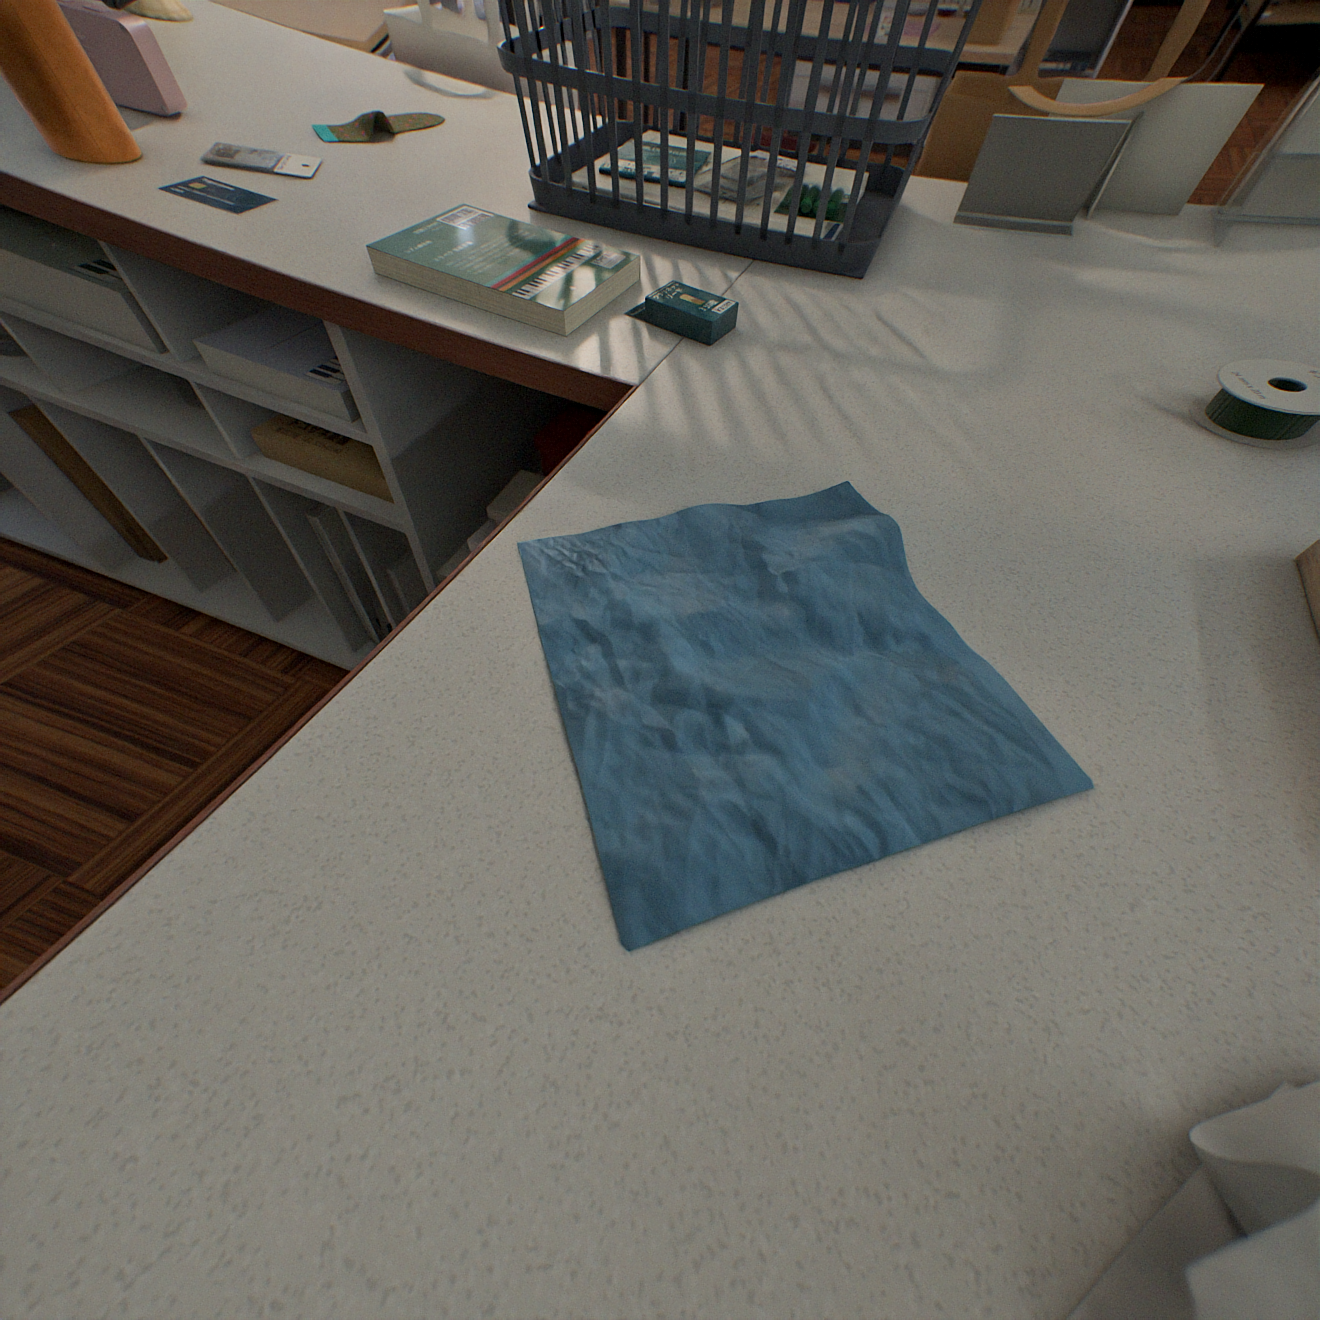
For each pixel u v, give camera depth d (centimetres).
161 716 132.7
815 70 58.6
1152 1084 23.8
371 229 69.2
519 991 24.1
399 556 110.5
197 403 102.8
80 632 145.1
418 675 33.0
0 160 68.8
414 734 30.8
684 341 58.9
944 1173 21.8
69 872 113.5
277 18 186.2
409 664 33.5
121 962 24.5
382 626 128.2
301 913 25.5
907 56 77.9
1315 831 30.5
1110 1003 25.3
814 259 69.4
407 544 111.3
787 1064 23.2
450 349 58.8
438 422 83.8
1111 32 369.4
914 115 397.7
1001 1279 20.6
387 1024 23.3
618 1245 20.3
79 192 66.8
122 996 23.8
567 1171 21.2
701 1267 20.1
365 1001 23.8
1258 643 37.7
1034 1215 21.5
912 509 44.5
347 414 78.4
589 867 27.1
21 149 71.1
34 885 112.3
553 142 78.7
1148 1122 23.2
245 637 146.5
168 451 107.1
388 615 114.3
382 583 108.9
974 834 29.1
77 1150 21.5
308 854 27.0
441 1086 22.3
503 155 87.5
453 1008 23.7
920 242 76.4
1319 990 26.3
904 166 402.9
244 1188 20.9
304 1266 19.9
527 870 26.9
